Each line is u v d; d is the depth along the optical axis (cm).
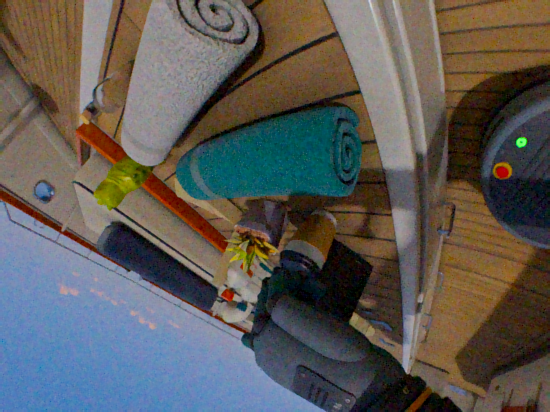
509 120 18.6
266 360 14.2
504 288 83.5
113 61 9.3
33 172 85.4
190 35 5.0
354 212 26.9
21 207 92.2
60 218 151.3
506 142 22.7
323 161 13.2
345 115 12.4
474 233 69.6
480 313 116.5
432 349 234.9
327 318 11.7
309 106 14.2
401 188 19.6
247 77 12.3
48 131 73.6
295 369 12.7
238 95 14.7
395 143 14.8
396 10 5.4
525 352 115.5
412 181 18.0
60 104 55.2
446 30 14.8
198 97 10.9
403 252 30.2
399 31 7.0
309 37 7.6
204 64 7.3
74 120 72.9
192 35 5.0
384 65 8.3
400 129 13.2
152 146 17.0
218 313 409.9
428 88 14.7
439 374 288.9
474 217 62.9
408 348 77.3
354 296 36.5
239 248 33.4
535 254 54.4
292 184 16.8
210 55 6.7
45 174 99.8
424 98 13.9
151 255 51.1
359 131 15.0
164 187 39.8
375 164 17.9
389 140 14.8
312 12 5.6
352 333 11.4
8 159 55.2
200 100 11.5
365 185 21.4
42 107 53.7
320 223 28.2
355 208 26.1
